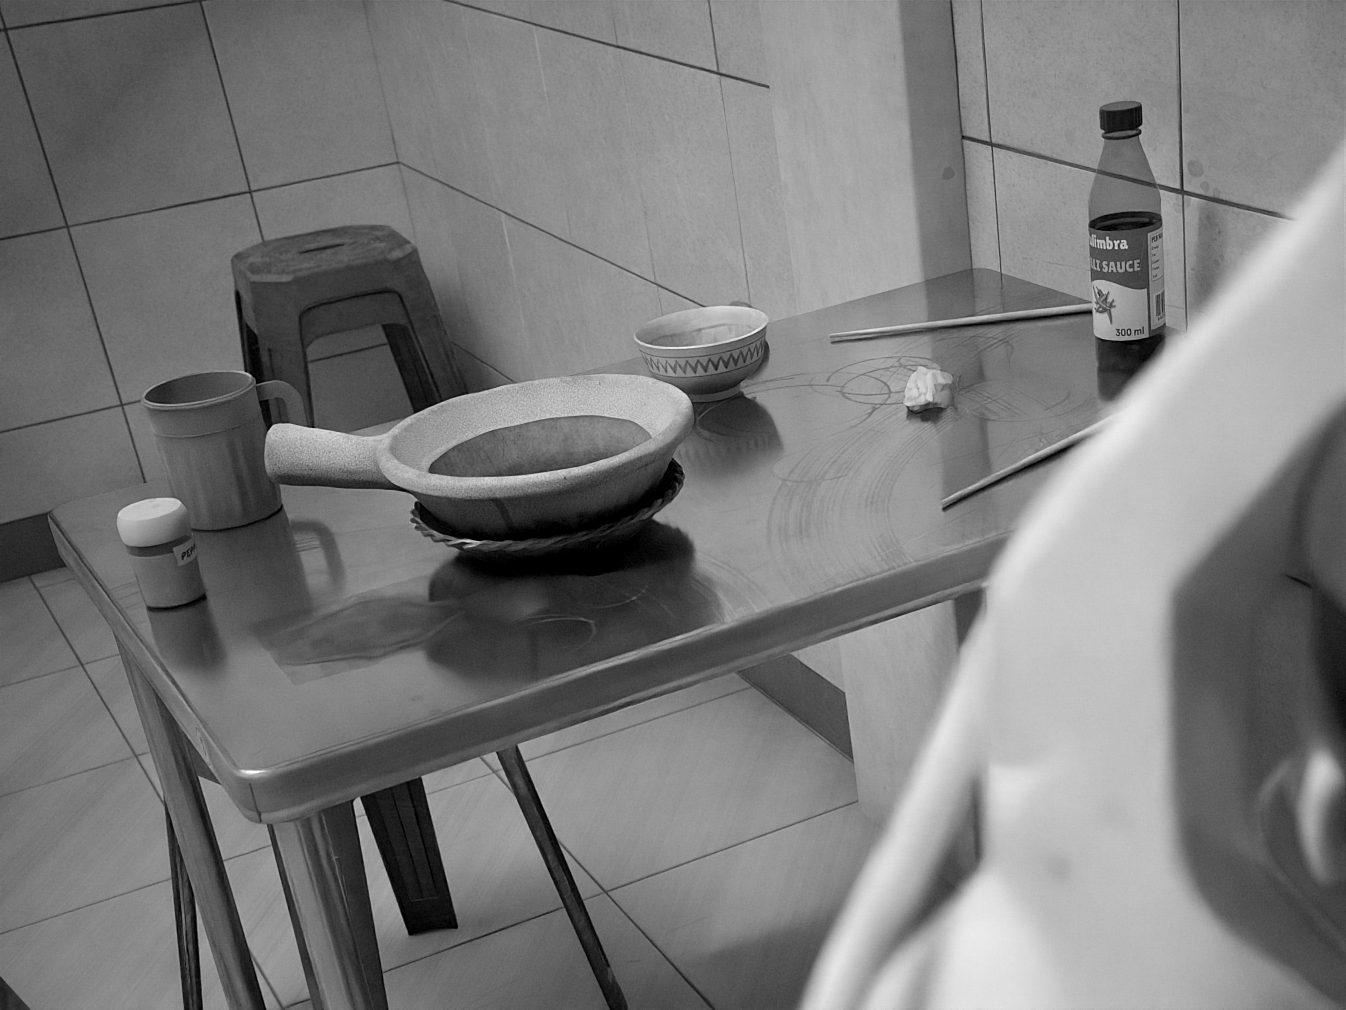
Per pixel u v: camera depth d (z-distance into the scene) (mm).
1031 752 282
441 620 1443
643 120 2765
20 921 2690
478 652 1388
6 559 3747
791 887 2552
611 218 2976
